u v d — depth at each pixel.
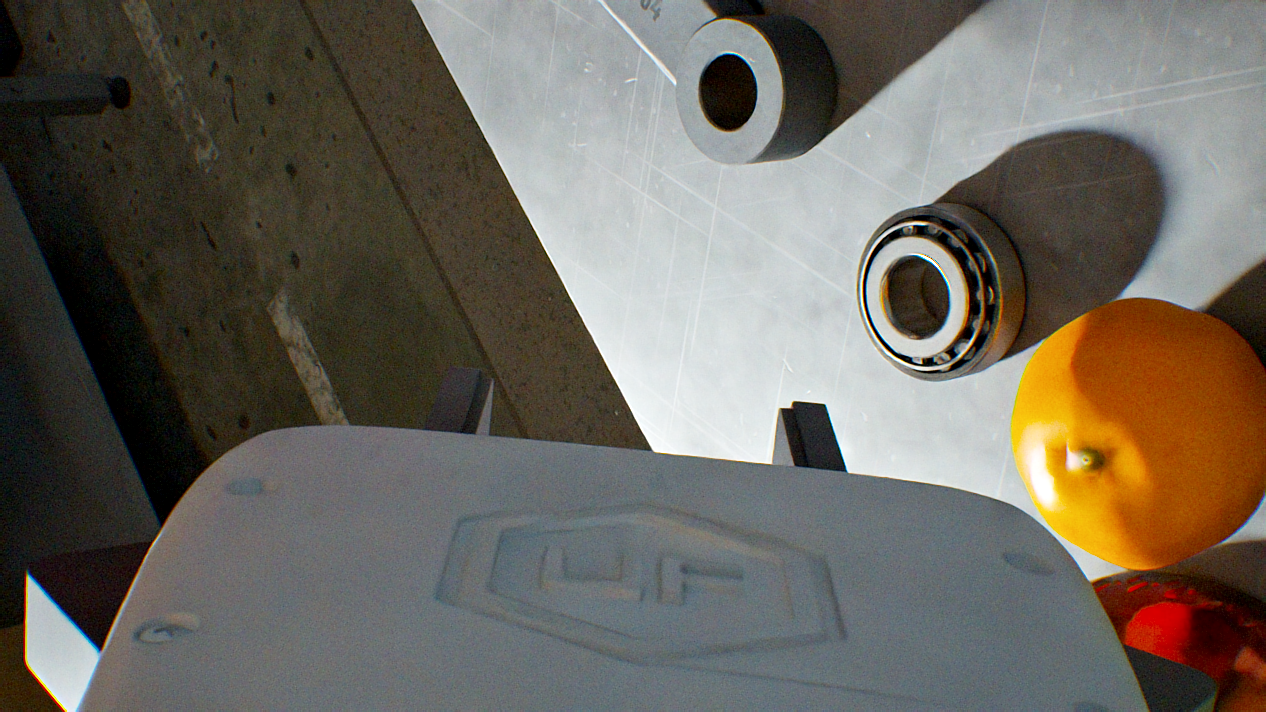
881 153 0.479
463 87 0.596
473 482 0.195
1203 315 0.399
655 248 0.544
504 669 0.151
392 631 0.157
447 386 0.271
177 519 0.184
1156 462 0.380
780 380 0.516
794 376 0.512
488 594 0.165
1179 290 0.423
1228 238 0.413
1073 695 0.162
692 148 0.527
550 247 0.577
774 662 0.157
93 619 0.204
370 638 0.155
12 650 2.194
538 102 0.571
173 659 0.152
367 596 0.164
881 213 0.482
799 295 0.506
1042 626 0.176
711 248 0.527
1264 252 0.407
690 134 0.497
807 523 0.193
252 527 0.180
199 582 0.167
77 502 2.301
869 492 0.206
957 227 0.458
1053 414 0.393
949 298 0.450
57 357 2.281
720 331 0.530
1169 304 0.401
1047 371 0.399
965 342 0.453
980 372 0.467
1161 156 0.422
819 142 0.493
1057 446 0.394
